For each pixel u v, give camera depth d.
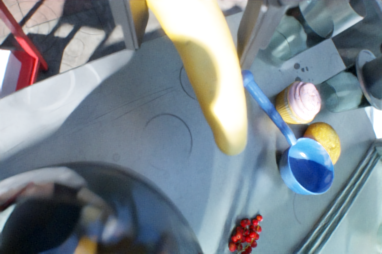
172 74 0.249
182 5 0.095
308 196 0.285
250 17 0.094
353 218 0.312
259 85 0.295
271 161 0.274
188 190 0.225
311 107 0.249
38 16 0.977
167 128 0.232
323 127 0.285
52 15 1.004
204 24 0.096
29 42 0.731
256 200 0.253
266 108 0.259
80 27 1.046
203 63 0.100
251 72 0.271
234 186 0.246
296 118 0.267
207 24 0.097
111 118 0.213
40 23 0.974
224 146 0.100
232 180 0.247
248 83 0.268
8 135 0.175
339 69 0.383
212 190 0.235
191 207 0.222
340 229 0.296
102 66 0.221
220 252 0.223
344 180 0.321
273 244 0.248
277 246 0.250
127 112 0.220
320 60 0.365
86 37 1.046
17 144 0.176
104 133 0.207
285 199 0.269
